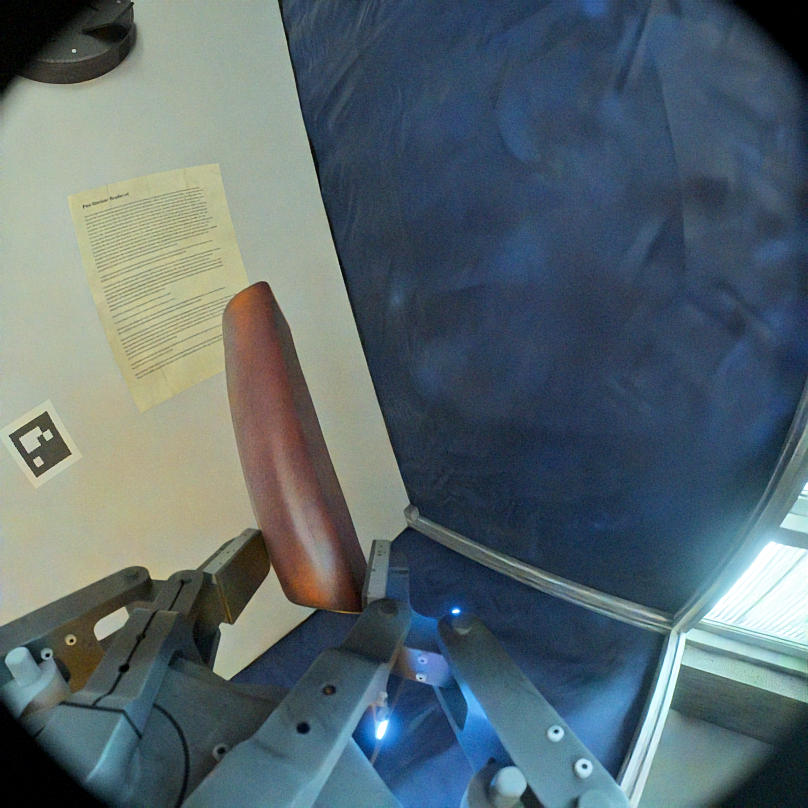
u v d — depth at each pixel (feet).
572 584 1.449
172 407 1.052
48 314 0.601
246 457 0.322
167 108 0.697
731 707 1.238
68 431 0.709
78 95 0.415
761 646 1.200
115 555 0.844
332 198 1.369
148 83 0.587
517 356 1.155
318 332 1.552
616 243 0.715
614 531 1.153
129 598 0.166
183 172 0.865
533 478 1.375
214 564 0.249
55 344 0.641
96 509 0.796
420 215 1.111
